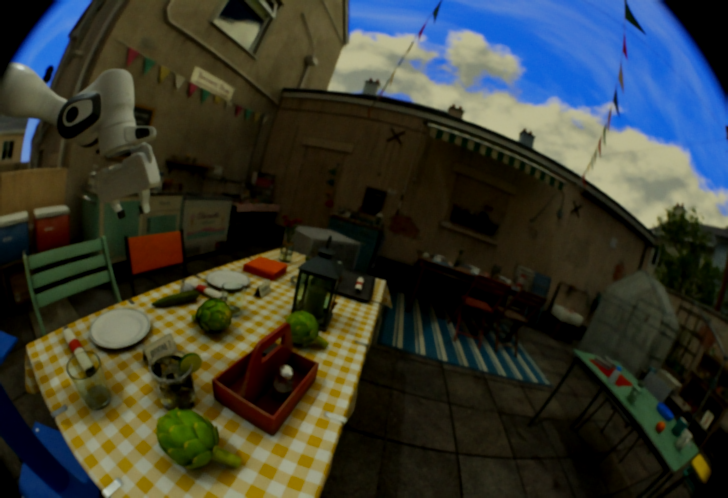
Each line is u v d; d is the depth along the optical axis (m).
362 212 4.139
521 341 3.022
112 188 0.296
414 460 1.025
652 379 0.821
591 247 3.350
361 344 0.754
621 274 3.243
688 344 1.289
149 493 0.150
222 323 0.551
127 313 0.464
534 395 1.753
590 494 0.582
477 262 3.947
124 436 0.207
